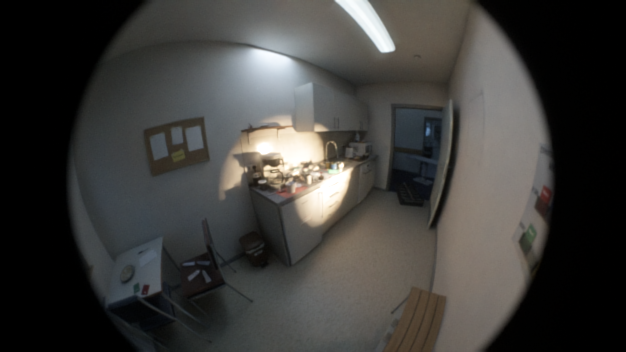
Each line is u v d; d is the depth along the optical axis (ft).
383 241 5.562
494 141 1.230
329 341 2.106
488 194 1.439
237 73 3.558
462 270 1.560
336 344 1.995
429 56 3.103
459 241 2.351
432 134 17.850
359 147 8.830
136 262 1.375
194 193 3.495
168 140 2.584
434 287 2.563
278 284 4.001
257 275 4.303
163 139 2.457
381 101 8.461
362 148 8.703
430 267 3.602
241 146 4.419
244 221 5.047
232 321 2.447
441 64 3.249
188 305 2.418
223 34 2.352
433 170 14.820
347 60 5.268
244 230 5.100
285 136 5.700
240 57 3.392
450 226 3.490
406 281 3.444
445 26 1.095
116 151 1.288
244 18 1.950
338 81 7.581
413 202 7.838
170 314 1.156
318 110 5.314
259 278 4.184
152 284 1.162
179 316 1.852
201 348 1.188
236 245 4.895
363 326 2.388
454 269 1.957
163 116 2.301
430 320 1.220
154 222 2.482
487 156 1.587
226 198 4.368
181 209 3.202
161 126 2.317
